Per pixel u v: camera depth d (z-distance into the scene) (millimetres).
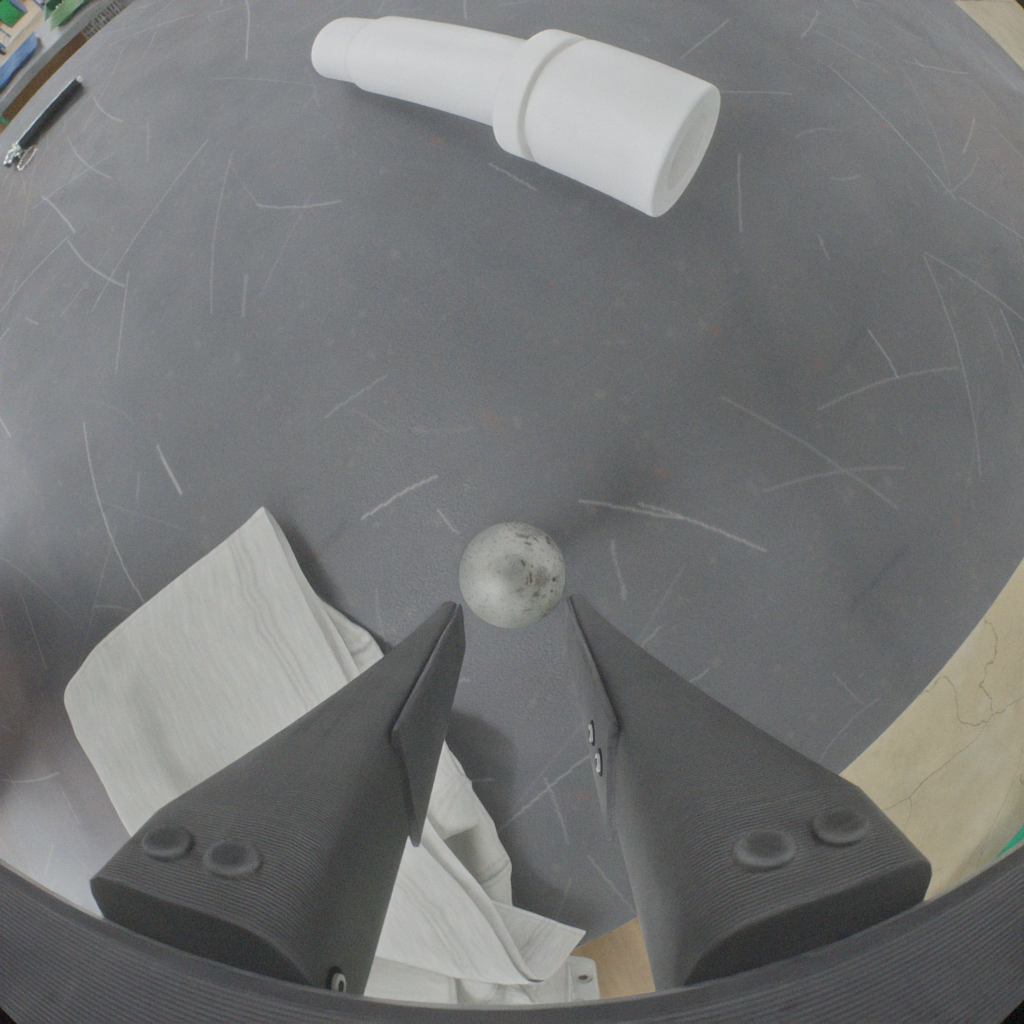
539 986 187
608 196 201
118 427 215
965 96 186
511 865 195
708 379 197
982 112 185
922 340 190
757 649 193
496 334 203
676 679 63
